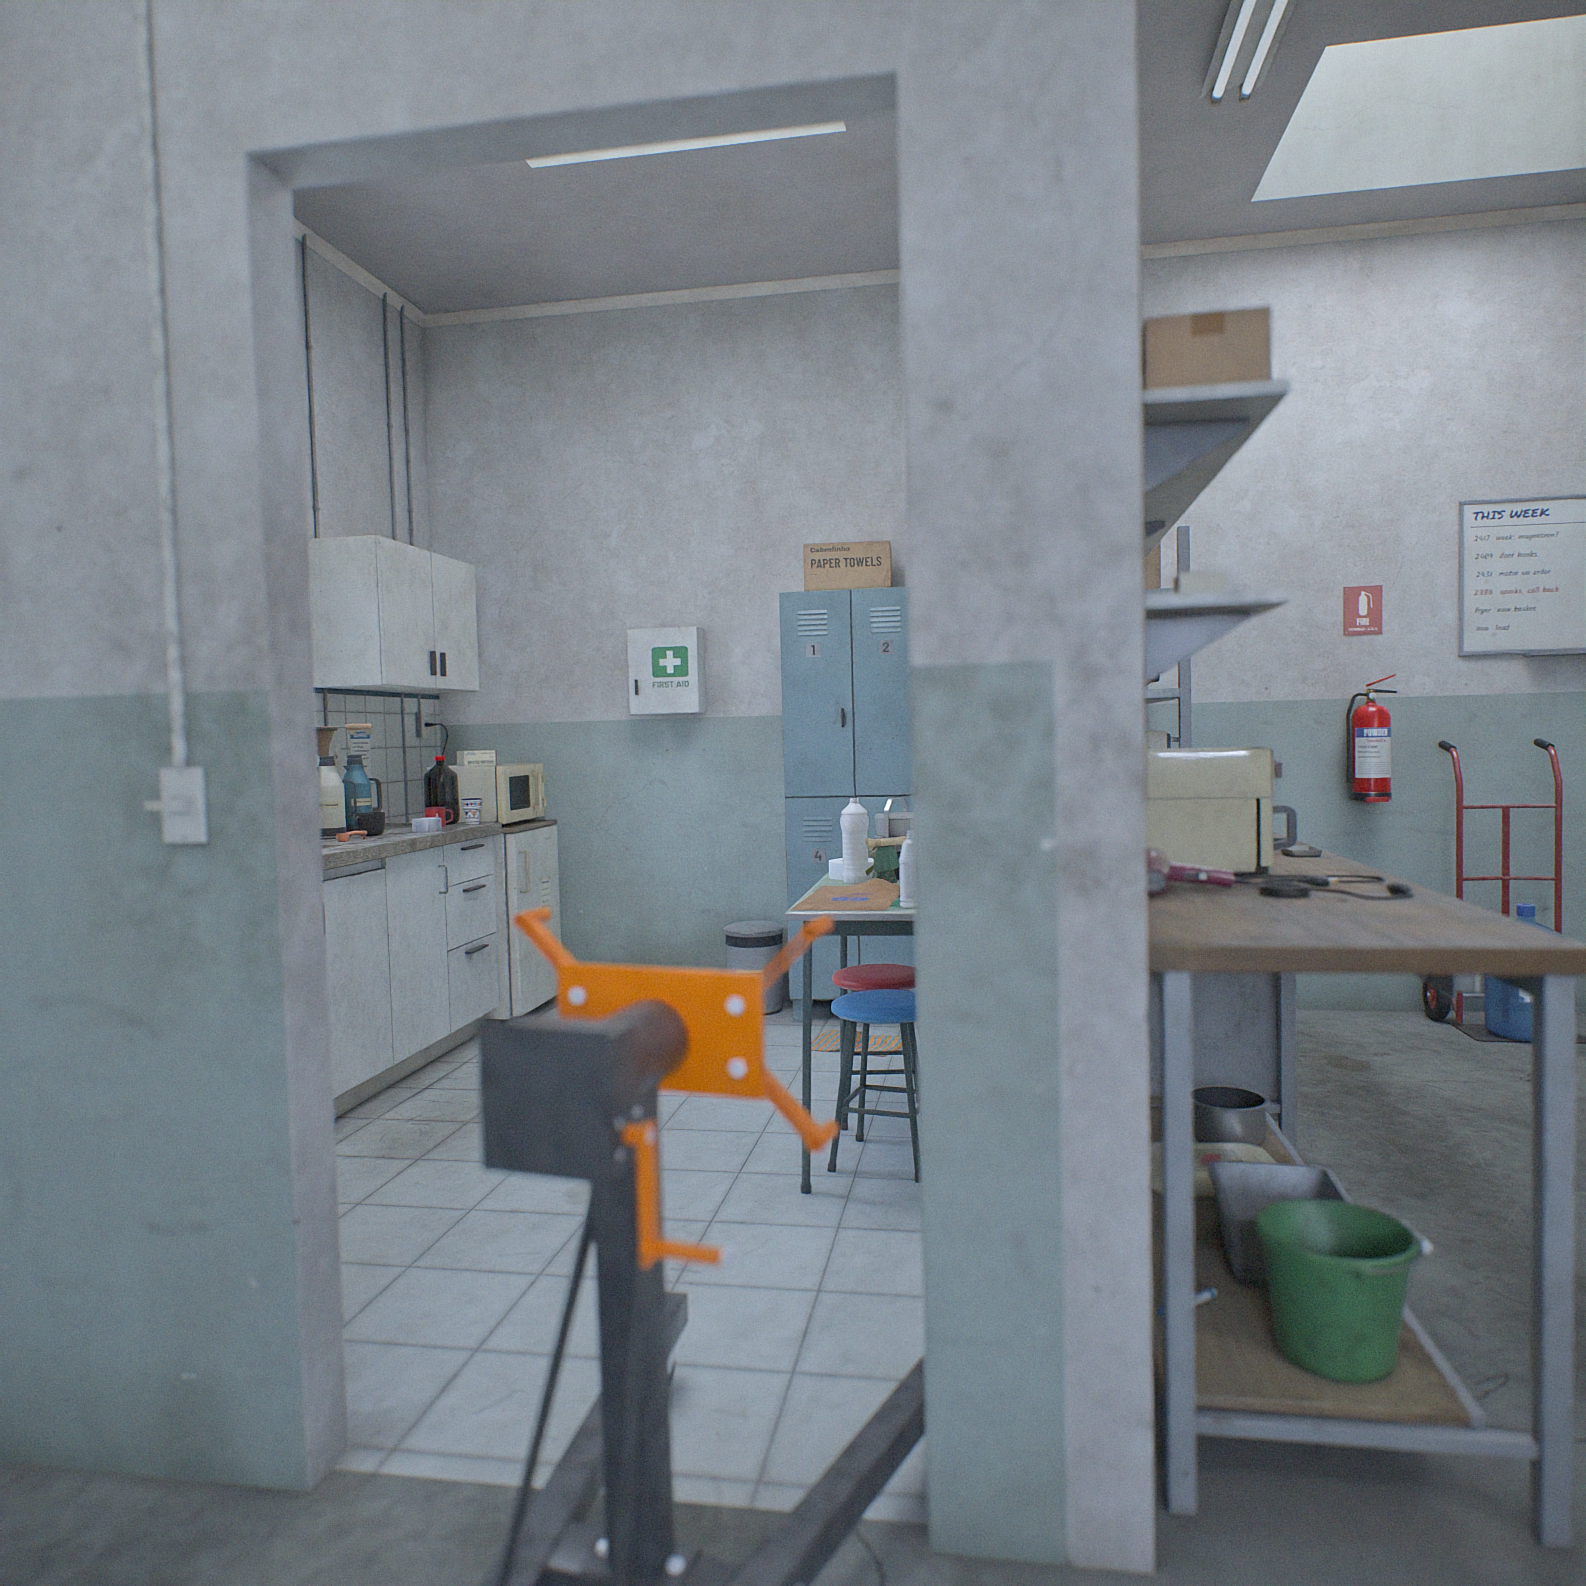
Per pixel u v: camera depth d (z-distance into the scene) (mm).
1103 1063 1596
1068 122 1540
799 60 1597
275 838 1799
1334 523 4684
